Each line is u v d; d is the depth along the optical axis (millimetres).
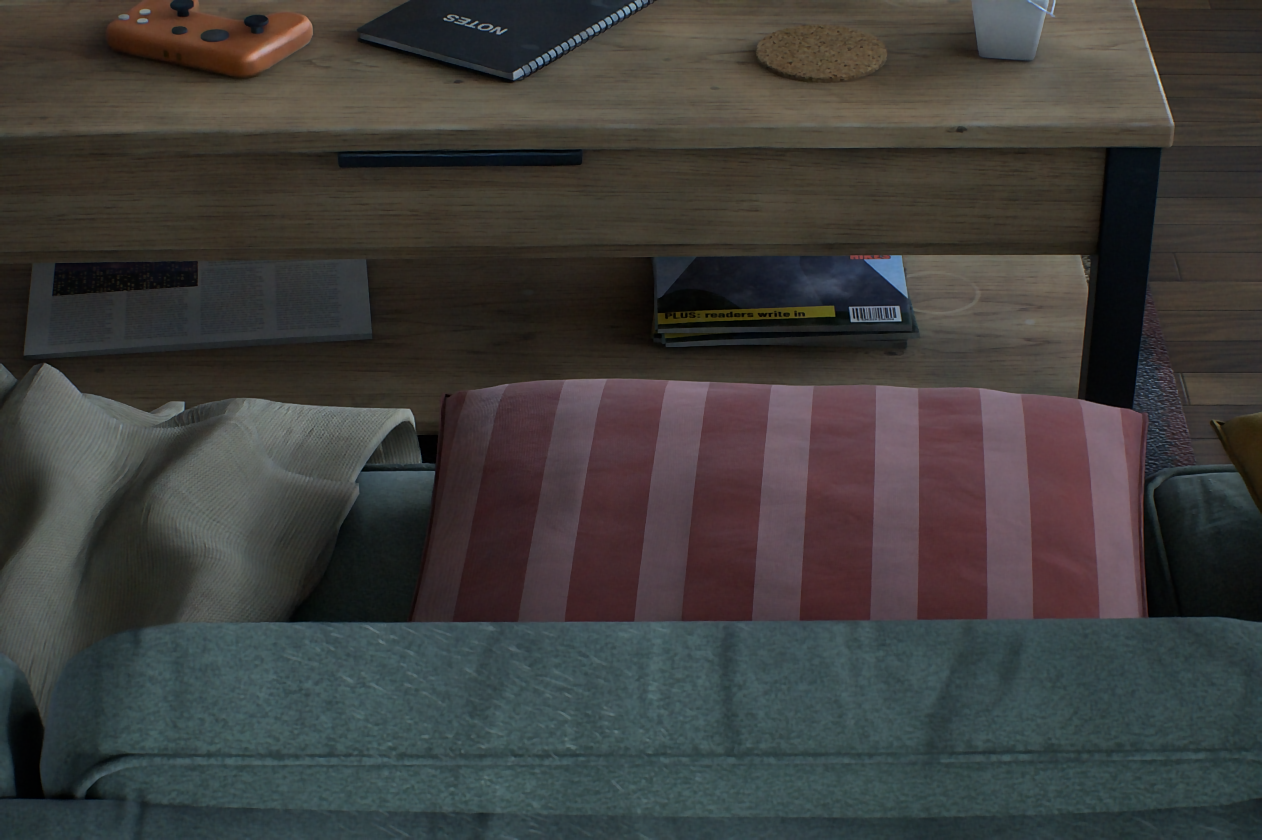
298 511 1957
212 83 2472
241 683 1288
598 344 2725
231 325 2746
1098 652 1293
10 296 2807
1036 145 2411
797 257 2804
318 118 2418
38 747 1354
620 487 1783
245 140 2412
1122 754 1271
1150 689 1278
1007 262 2834
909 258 2842
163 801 1286
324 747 1269
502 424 1878
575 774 1278
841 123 2402
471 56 2480
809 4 2577
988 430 1841
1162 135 2404
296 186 2469
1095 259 2521
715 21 2552
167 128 2409
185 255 2523
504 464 1832
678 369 2689
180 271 2827
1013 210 2480
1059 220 2486
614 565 1726
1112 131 2402
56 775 1293
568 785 1277
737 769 1276
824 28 2527
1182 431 2762
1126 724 1267
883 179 2461
